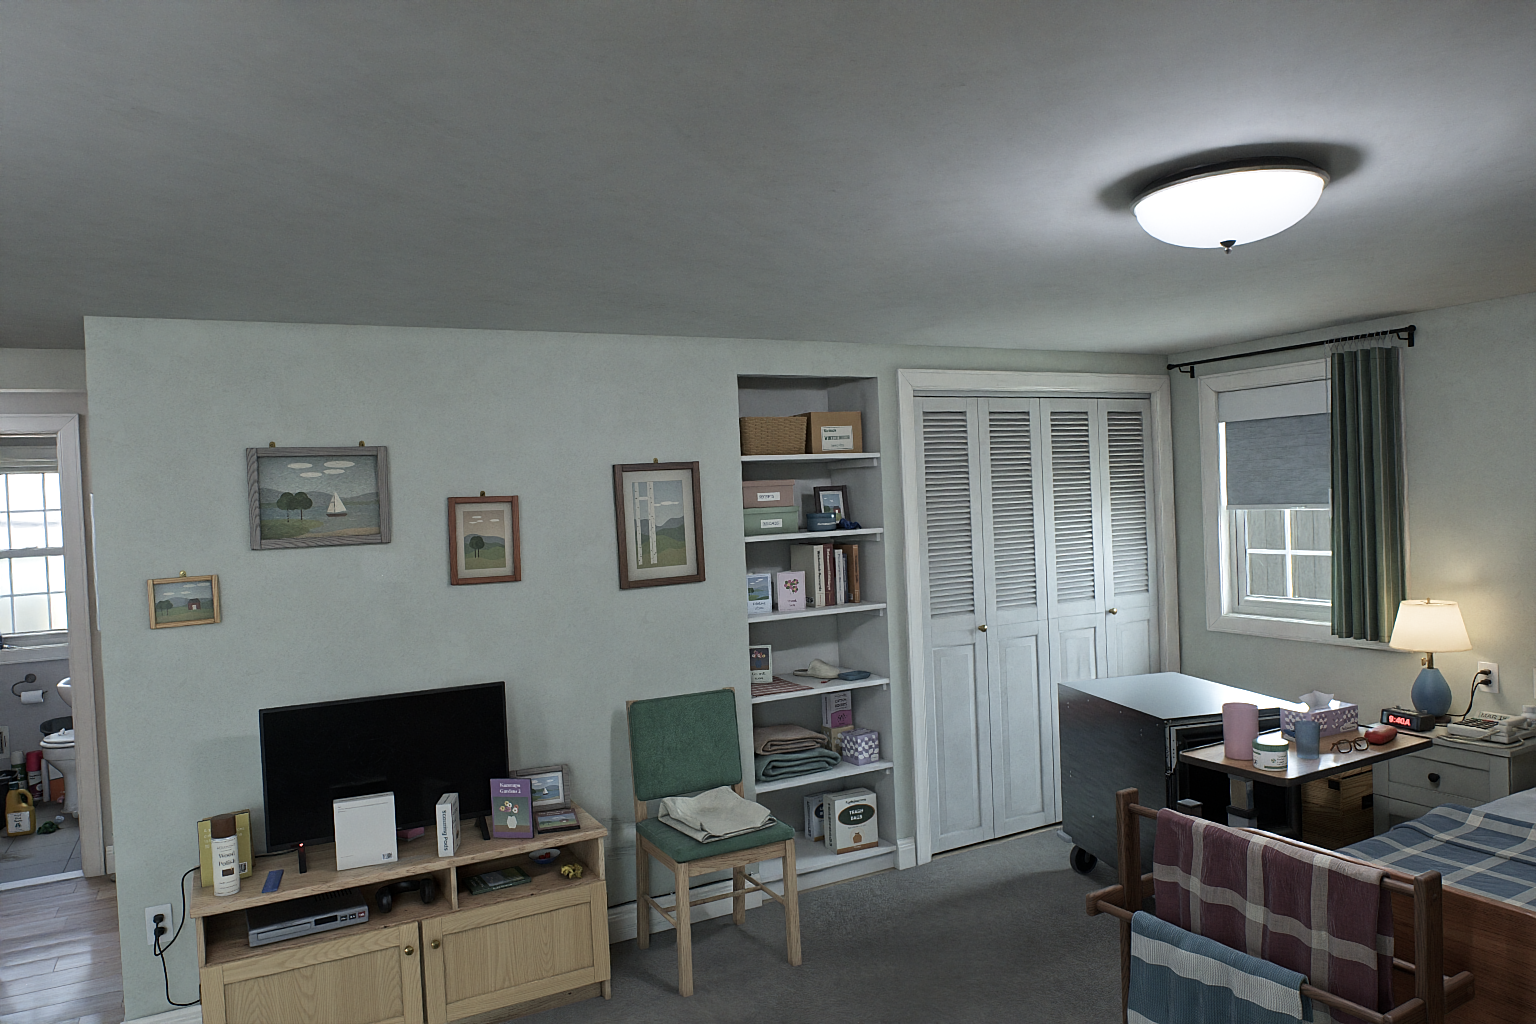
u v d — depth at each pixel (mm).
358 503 3313
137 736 3024
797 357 4095
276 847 3014
